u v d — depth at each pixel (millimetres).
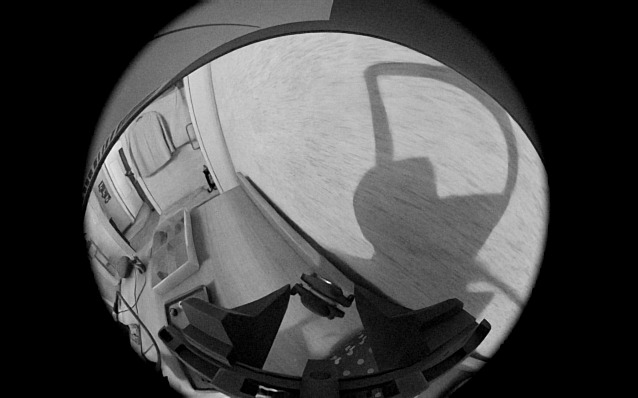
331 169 111
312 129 103
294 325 140
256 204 313
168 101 560
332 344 117
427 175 56
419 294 91
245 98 164
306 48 57
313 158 121
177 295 137
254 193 297
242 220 294
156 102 447
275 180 223
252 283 186
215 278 184
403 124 53
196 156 1127
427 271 77
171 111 652
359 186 97
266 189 295
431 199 59
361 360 87
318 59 59
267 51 78
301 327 138
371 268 135
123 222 1017
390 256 104
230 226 280
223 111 322
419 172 59
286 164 166
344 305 86
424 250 74
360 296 83
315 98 82
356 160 88
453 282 58
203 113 366
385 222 93
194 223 286
